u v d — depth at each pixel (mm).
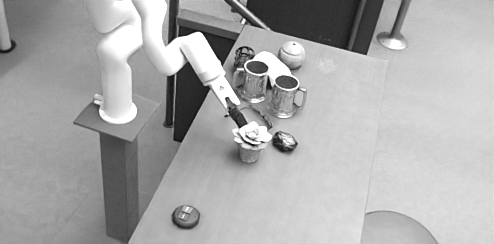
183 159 1821
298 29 3905
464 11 5003
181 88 2669
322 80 2223
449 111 3931
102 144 2055
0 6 3048
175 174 1770
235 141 1912
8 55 3225
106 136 2020
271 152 1896
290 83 2036
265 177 1811
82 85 3121
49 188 2580
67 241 2376
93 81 3158
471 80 4240
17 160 2675
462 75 4273
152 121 2987
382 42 4438
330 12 3763
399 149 3580
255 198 1742
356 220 1731
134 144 2108
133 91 3140
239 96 2086
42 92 3038
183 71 2601
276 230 1664
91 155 2758
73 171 2671
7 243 2346
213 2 3927
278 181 1805
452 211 3255
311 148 1935
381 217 2140
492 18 4977
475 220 3228
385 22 4689
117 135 1914
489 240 3134
